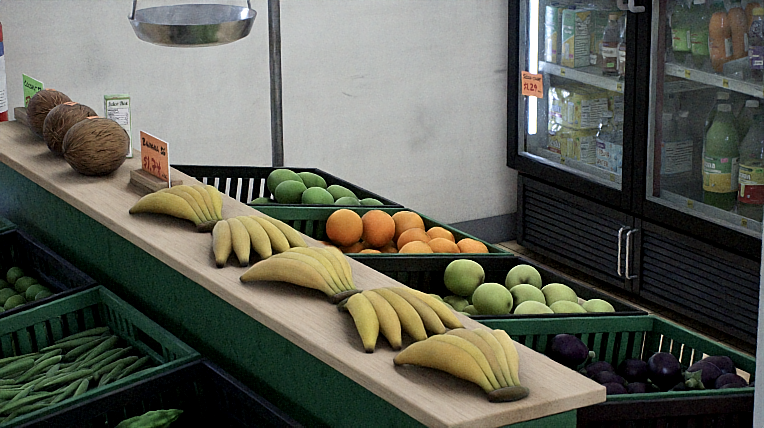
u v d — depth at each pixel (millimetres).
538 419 2137
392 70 5895
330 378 2417
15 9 5190
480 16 6024
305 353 2473
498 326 2849
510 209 6277
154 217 2943
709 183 5312
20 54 5229
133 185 3147
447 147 6079
